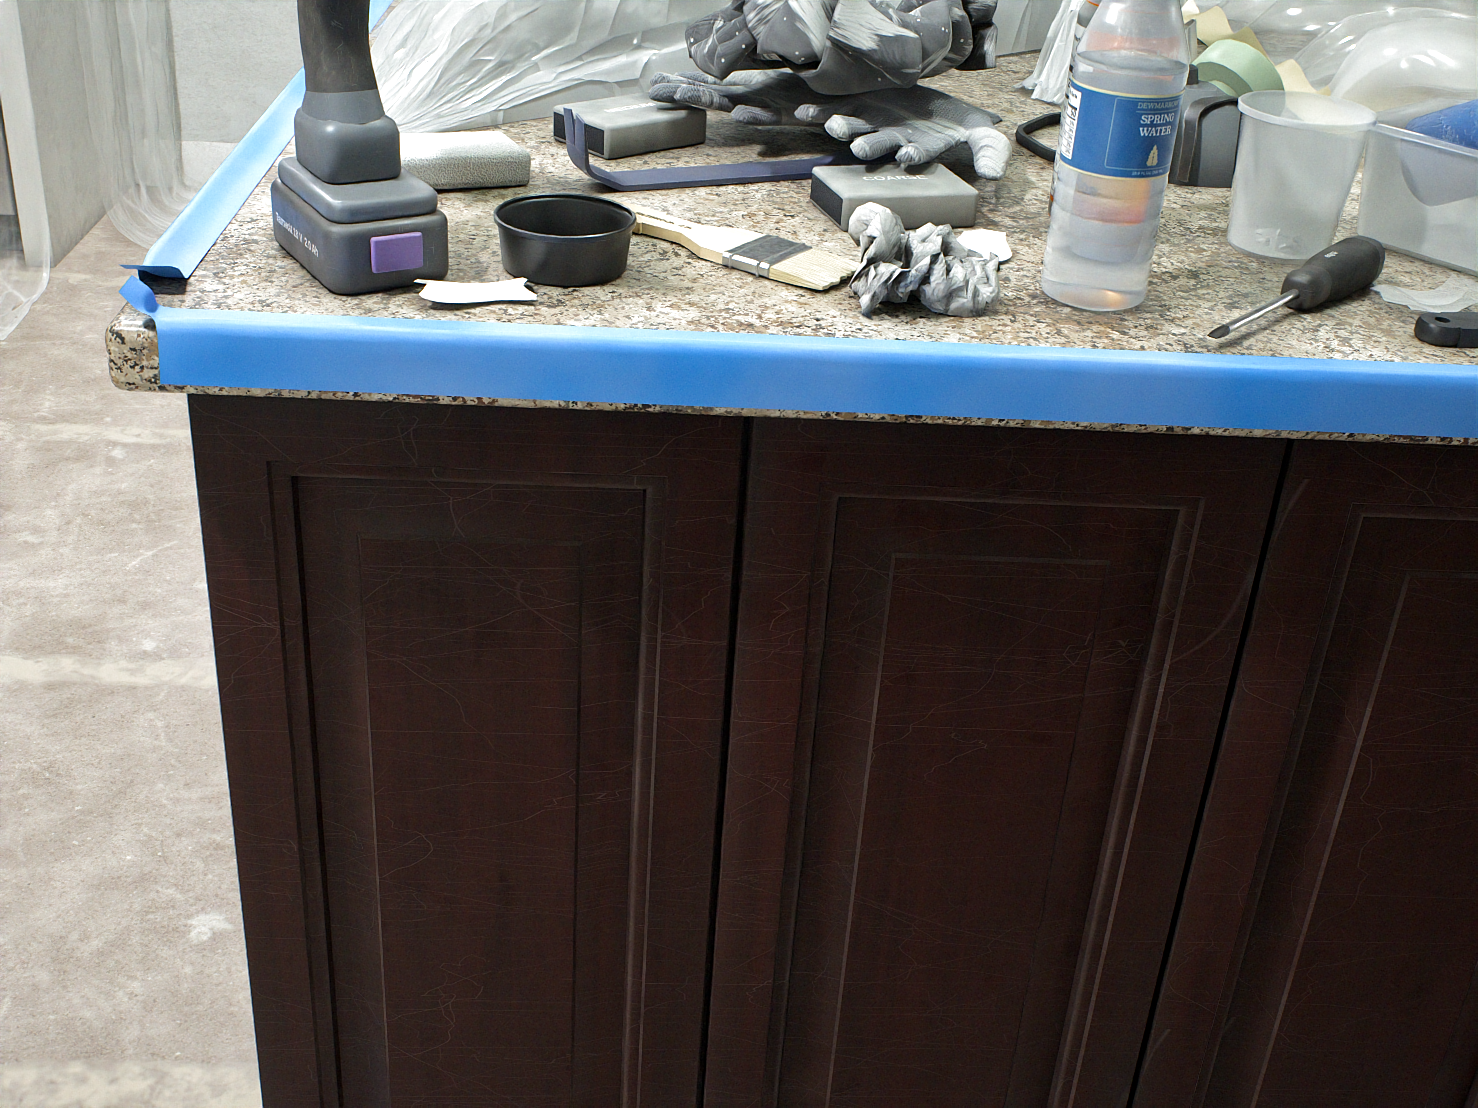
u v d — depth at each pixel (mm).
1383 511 995
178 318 878
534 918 1123
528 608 1006
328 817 1089
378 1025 1170
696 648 1020
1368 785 1093
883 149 1129
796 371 899
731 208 1120
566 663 1026
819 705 1060
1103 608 1024
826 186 1106
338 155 933
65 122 3529
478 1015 1164
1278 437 935
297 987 1141
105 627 2298
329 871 1110
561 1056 1185
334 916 1129
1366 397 919
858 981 1161
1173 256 1087
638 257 1022
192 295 921
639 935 1134
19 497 2610
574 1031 1178
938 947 1148
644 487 972
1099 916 1141
